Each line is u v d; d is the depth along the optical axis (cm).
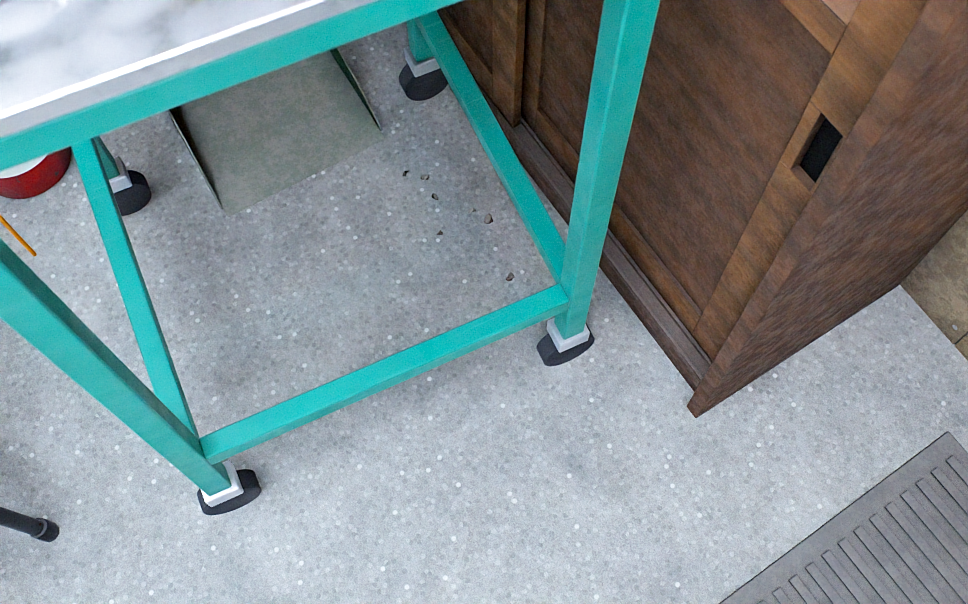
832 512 115.4
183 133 136.6
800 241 78.1
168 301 126.8
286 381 122.3
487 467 117.8
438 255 129.1
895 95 60.1
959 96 66.7
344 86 139.6
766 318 92.6
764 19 72.7
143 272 128.5
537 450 118.6
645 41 66.5
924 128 68.3
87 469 118.1
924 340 123.9
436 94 138.7
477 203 132.2
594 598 111.7
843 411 120.3
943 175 85.4
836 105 69.7
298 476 117.6
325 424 120.1
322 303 126.5
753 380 121.4
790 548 113.8
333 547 114.2
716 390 110.9
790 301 92.5
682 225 102.8
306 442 119.2
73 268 128.8
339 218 131.4
